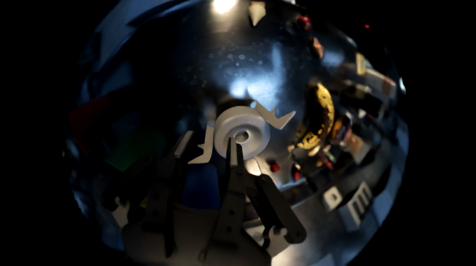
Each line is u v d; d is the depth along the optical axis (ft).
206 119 0.443
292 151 0.697
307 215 0.761
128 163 0.175
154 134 0.350
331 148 0.907
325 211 0.672
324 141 0.750
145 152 0.264
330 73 0.375
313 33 0.238
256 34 0.266
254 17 0.200
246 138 0.401
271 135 0.561
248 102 0.431
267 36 0.272
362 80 0.392
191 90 0.360
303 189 1.049
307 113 0.518
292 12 0.179
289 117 0.233
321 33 0.226
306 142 0.585
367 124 0.731
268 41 0.286
